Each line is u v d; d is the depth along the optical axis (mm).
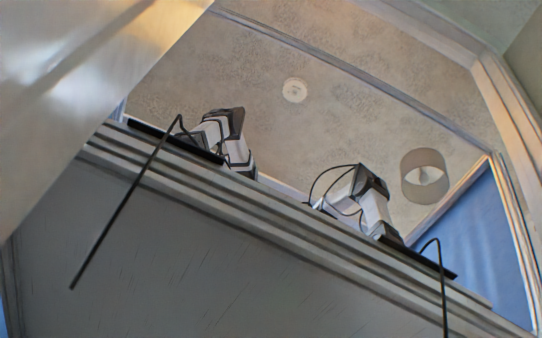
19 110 283
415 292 735
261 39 2057
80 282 1157
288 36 1227
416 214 2459
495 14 1497
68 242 1039
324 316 906
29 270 1211
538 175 888
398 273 741
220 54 2201
